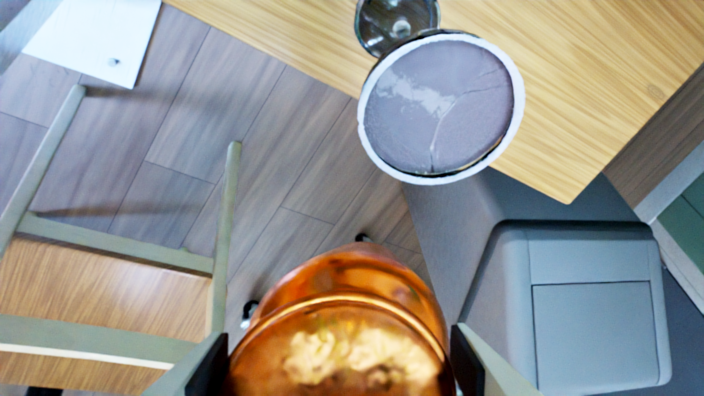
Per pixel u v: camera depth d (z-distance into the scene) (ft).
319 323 0.393
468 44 1.093
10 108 3.819
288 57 1.528
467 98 1.172
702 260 5.688
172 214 4.744
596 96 1.945
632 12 1.768
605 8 1.730
